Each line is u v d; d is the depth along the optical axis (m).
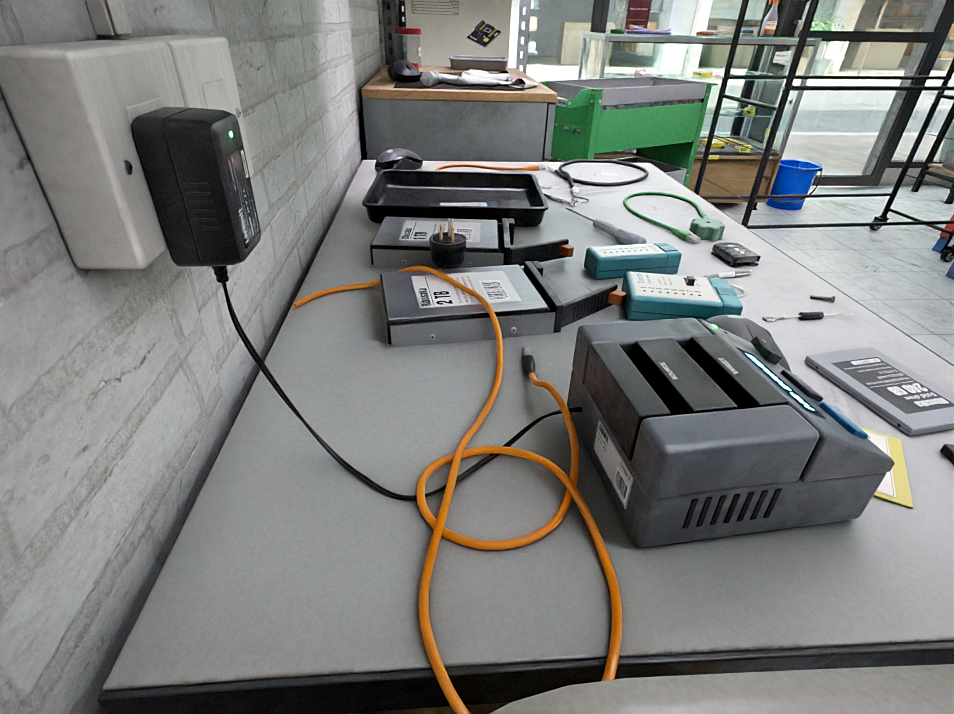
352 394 0.406
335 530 0.299
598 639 0.250
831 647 0.252
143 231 0.232
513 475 0.338
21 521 0.201
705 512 0.279
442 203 0.792
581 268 0.625
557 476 0.323
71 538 0.228
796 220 3.264
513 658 0.242
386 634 0.250
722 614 0.263
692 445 0.252
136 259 0.231
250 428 0.370
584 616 0.260
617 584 0.270
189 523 0.300
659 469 0.256
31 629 0.206
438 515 0.298
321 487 0.325
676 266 0.609
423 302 0.479
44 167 0.209
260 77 0.484
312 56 0.694
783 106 2.197
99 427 0.247
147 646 0.243
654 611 0.263
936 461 0.361
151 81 0.241
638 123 2.290
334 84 0.843
